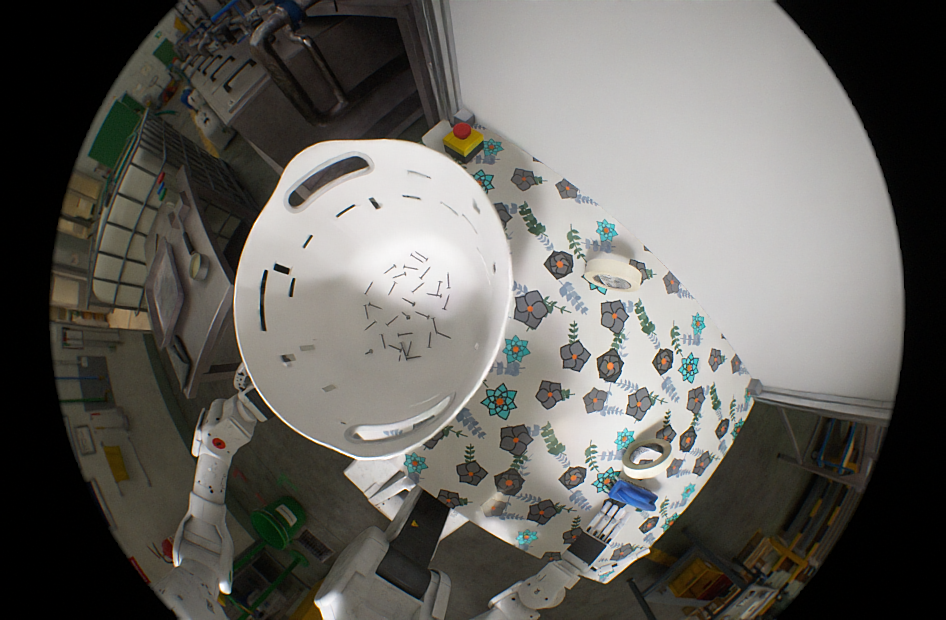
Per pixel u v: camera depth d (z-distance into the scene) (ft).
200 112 4.164
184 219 1.769
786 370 1.131
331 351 1.549
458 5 0.850
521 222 1.858
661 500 1.611
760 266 0.955
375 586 0.959
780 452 3.622
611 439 1.698
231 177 4.458
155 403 3.595
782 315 0.963
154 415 3.325
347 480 4.194
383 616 0.763
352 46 2.442
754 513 3.464
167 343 1.587
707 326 1.727
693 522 3.711
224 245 4.029
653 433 1.681
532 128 1.603
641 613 3.372
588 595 3.666
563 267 1.819
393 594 0.963
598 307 1.785
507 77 1.276
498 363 1.783
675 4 0.301
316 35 1.915
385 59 3.099
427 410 1.014
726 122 0.592
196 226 1.735
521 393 1.759
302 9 1.147
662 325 1.751
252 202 4.735
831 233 0.381
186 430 4.234
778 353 1.154
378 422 1.066
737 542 3.382
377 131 4.208
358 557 1.044
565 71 0.993
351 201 1.318
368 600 0.843
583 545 1.347
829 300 0.532
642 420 1.697
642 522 1.599
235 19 1.175
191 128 5.701
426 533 1.651
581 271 1.811
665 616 3.199
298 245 1.260
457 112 1.843
